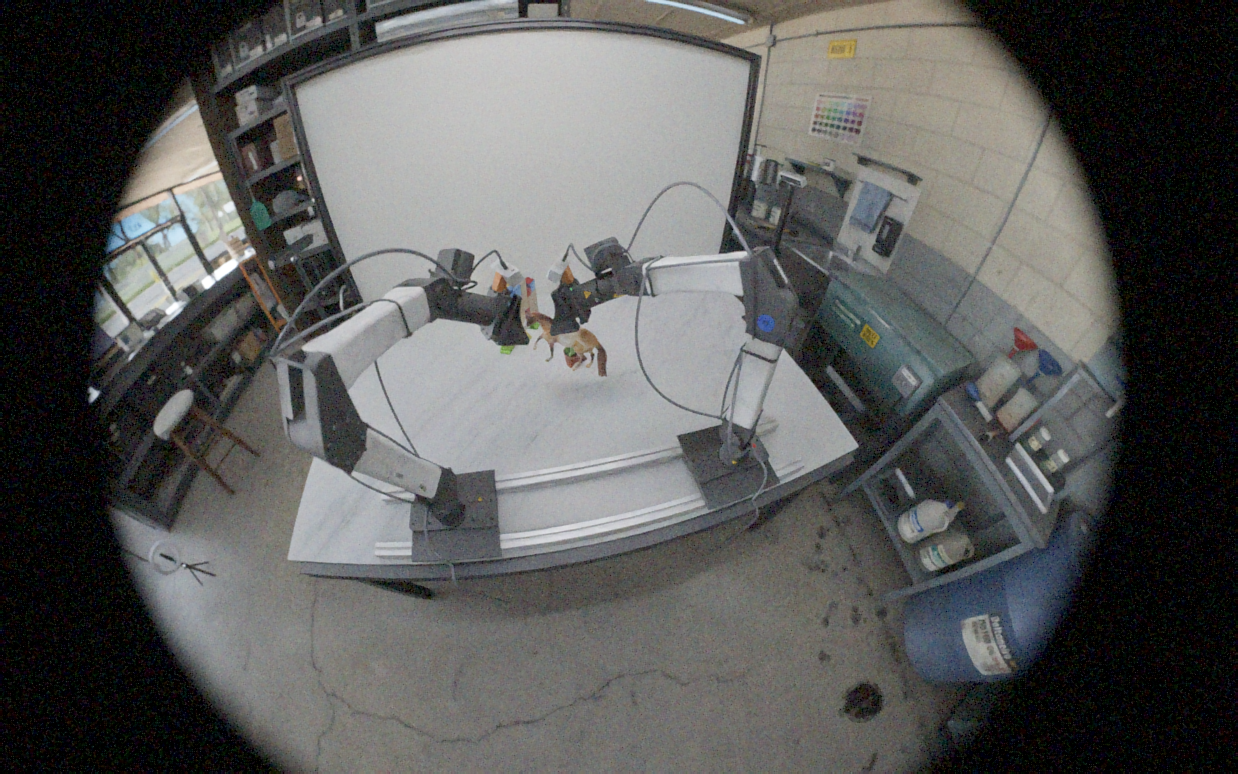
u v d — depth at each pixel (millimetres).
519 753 559
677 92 740
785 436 744
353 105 505
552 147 815
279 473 1234
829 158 1346
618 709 716
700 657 858
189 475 966
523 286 940
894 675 610
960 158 656
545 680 790
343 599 862
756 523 1185
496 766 506
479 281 1093
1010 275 602
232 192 657
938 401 728
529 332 1028
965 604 518
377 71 464
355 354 267
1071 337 367
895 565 993
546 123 752
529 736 615
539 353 953
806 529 1223
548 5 671
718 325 1090
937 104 631
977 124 498
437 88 572
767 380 464
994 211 594
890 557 1031
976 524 782
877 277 1282
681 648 892
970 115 507
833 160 1341
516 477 625
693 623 965
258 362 1915
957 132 610
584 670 830
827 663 745
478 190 852
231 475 1121
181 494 854
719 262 382
